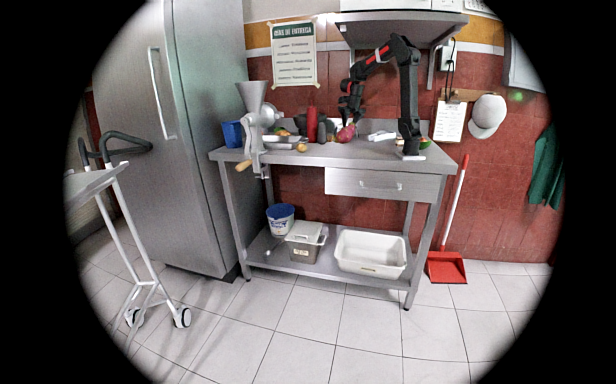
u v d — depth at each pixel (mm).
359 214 1596
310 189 1611
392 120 1263
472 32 982
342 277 1183
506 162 1199
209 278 1440
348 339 1055
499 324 1026
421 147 943
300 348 1019
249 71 1362
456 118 1138
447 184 1350
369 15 727
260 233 1570
